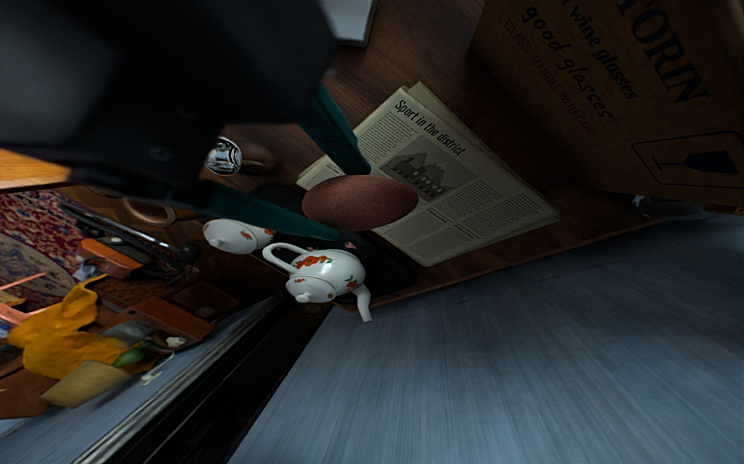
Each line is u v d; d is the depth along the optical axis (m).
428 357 0.327
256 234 0.359
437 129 0.263
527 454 0.181
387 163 0.297
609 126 0.177
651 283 0.255
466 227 0.331
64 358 1.297
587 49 0.139
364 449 0.253
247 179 0.374
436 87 0.255
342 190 0.137
